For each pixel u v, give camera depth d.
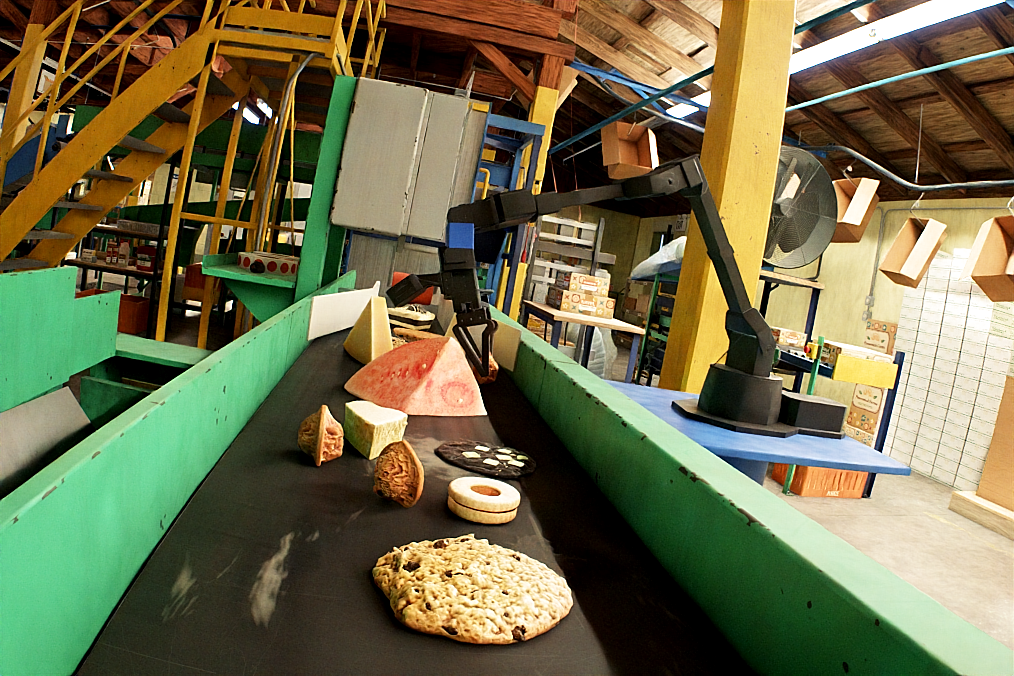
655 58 6.757
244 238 6.214
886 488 4.136
